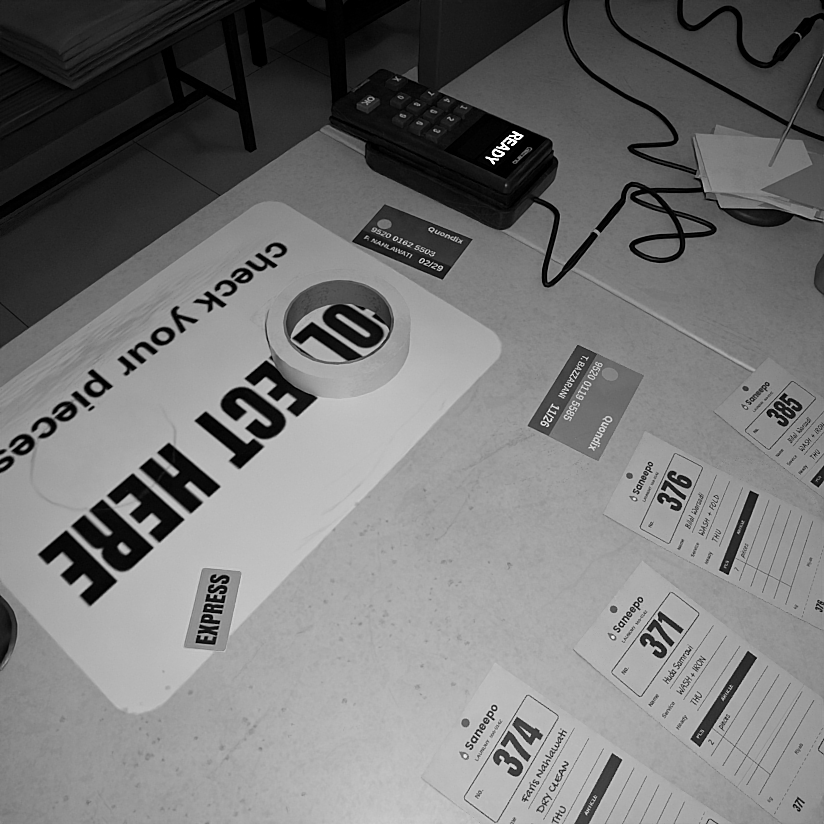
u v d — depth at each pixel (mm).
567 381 539
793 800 385
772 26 836
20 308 1776
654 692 417
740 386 540
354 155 681
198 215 632
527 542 468
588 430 516
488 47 769
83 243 1905
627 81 761
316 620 438
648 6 852
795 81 772
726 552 466
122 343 551
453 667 424
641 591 450
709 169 623
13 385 528
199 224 626
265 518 474
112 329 559
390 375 532
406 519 476
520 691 416
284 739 400
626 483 493
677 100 744
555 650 430
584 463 502
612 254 615
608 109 731
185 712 406
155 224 1949
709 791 388
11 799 378
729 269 609
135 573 451
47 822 373
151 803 380
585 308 580
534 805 383
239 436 508
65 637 428
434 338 560
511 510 481
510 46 793
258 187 654
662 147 699
